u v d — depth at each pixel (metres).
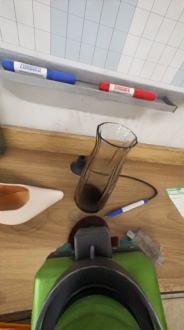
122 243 0.201
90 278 0.088
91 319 0.061
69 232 0.297
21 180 0.355
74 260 0.123
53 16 0.237
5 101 0.341
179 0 0.239
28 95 0.336
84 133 0.428
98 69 0.295
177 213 0.393
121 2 0.233
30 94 0.334
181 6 0.244
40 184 0.359
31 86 0.322
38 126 0.398
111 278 0.087
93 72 0.296
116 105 0.373
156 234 0.337
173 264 0.301
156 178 0.472
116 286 0.086
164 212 0.385
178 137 0.472
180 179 0.496
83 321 0.061
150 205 0.391
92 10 0.236
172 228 0.358
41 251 0.264
